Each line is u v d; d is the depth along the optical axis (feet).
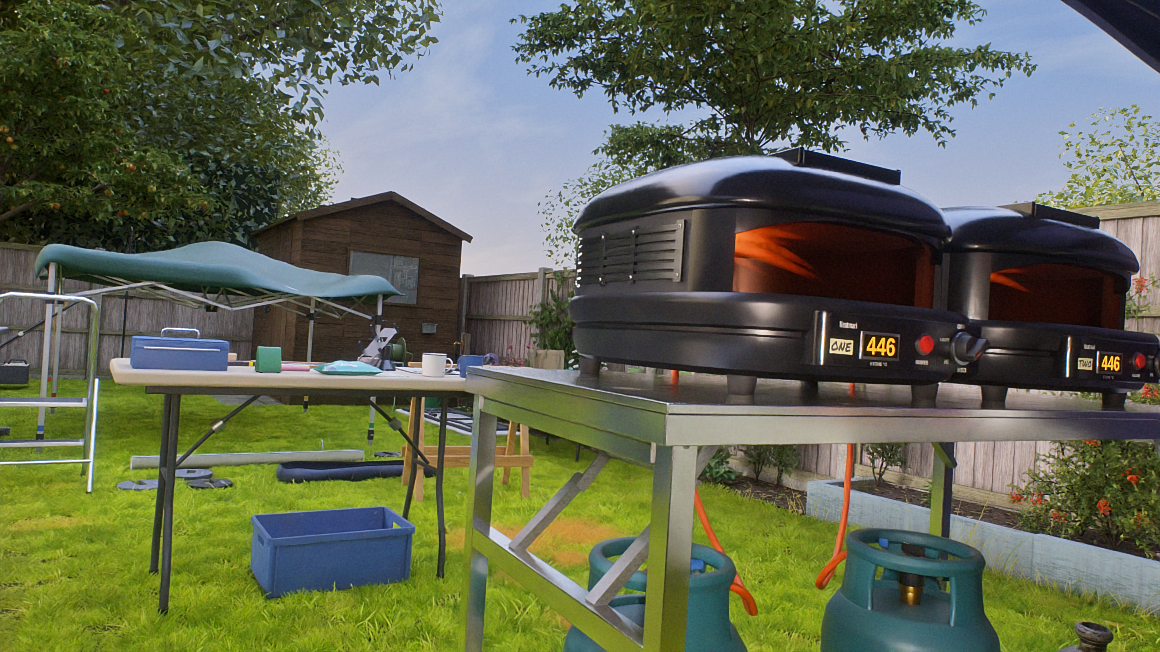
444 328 28.739
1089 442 10.341
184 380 7.155
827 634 4.590
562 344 24.086
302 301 25.929
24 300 28.772
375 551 8.665
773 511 13.599
